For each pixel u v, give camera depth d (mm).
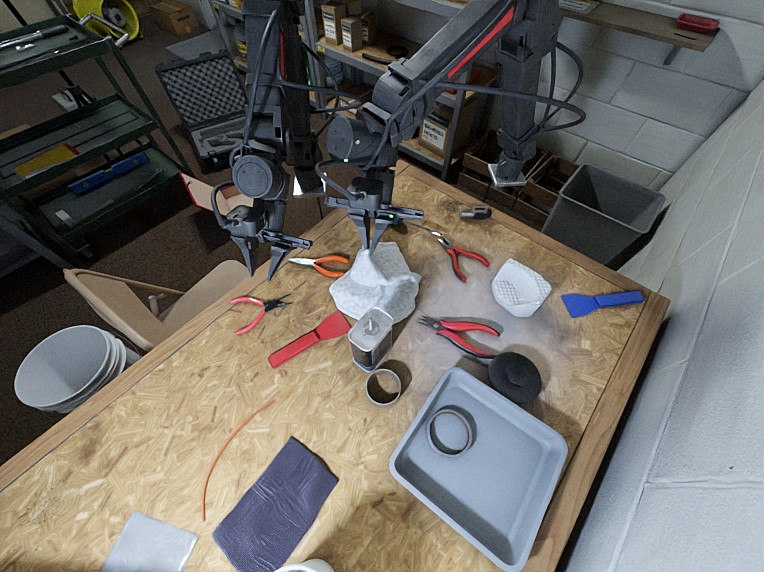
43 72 1270
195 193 1754
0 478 484
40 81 2964
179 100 2202
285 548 436
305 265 692
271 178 479
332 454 499
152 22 3689
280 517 455
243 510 458
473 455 494
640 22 1308
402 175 852
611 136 1750
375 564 428
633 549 370
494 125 2145
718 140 1283
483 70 1906
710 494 329
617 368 569
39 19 3218
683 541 321
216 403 541
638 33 1278
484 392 528
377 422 523
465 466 486
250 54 496
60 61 1289
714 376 435
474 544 415
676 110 1511
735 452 334
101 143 1607
